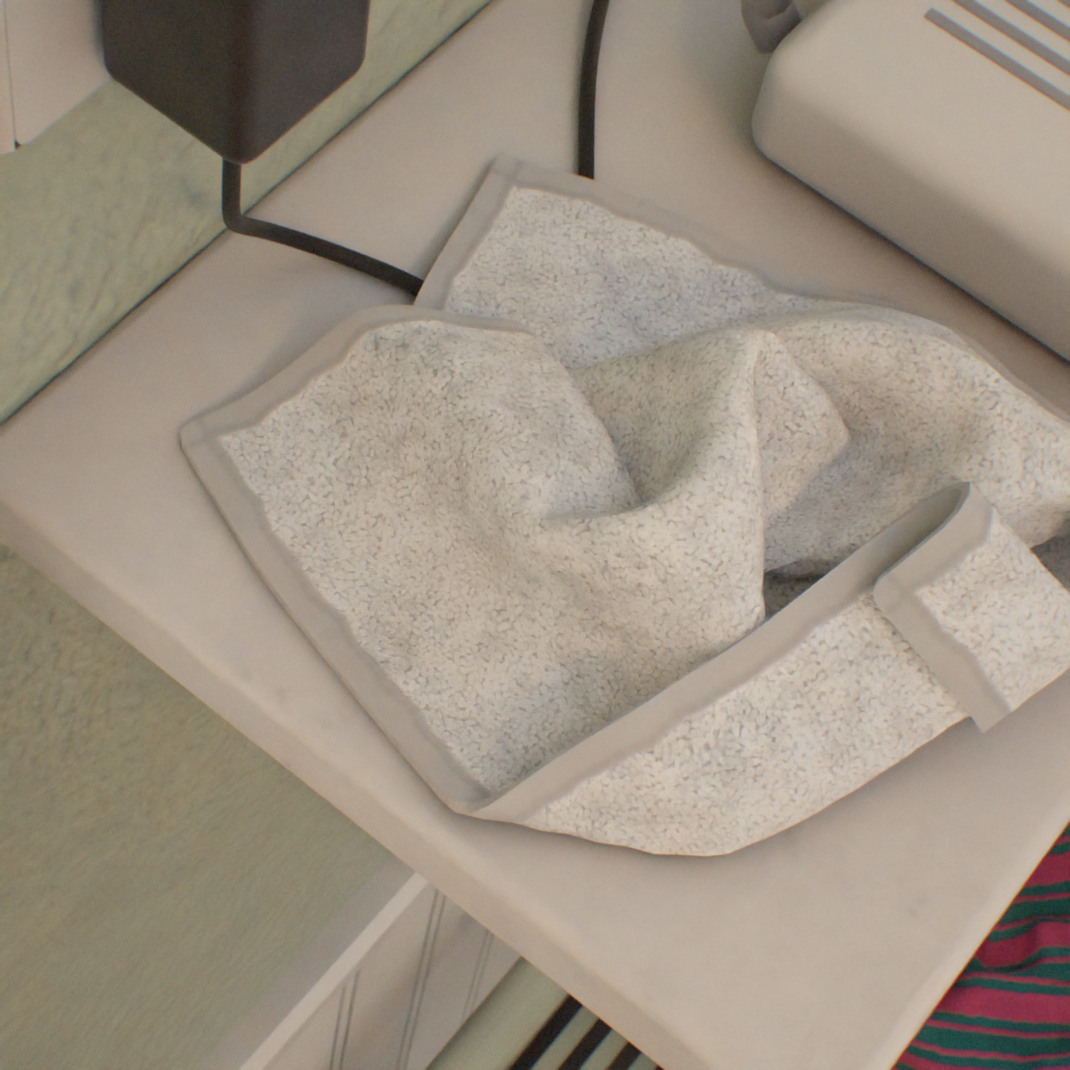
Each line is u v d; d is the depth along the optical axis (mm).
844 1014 414
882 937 422
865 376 448
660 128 513
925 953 422
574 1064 1424
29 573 508
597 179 503
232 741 692
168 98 385
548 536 423
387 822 429
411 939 1078
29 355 450
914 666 426
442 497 443
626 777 416
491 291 477
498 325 463
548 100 513
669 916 419
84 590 449
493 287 478
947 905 427
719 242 494
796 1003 414
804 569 441
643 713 414
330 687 434
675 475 431
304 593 440
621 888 421
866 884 427
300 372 459
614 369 452
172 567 443
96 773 614
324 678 435
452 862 423
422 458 444
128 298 470
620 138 510
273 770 743
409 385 445
